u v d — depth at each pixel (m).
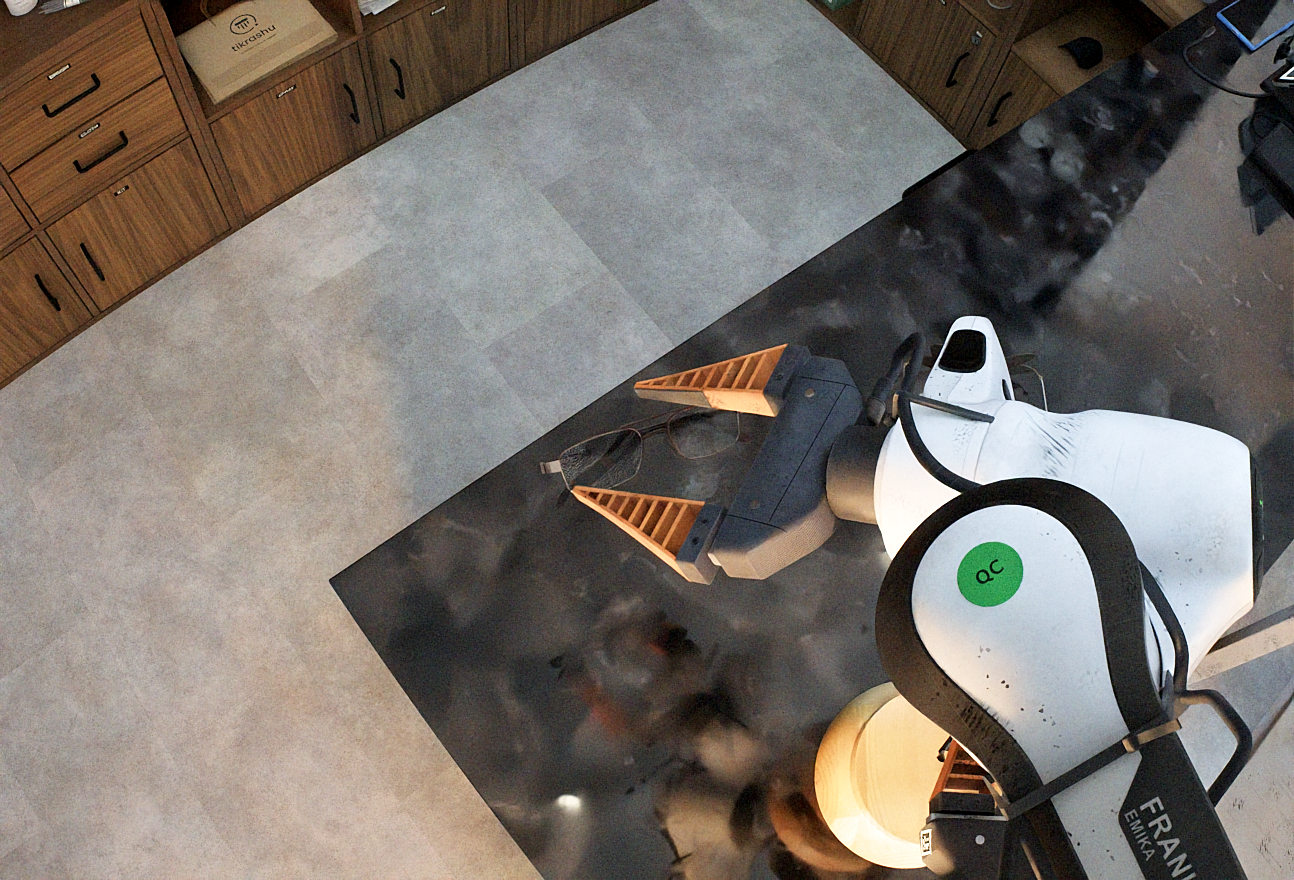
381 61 2.062
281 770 1.805
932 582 0.373
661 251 2.221
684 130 2.339
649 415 0.995
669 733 0.892
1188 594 0.423
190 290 2.135
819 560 0.954
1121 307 1.071
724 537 0.557
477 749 0.878
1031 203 1.111
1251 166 1.164
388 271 2.172
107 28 1.533
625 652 0.915
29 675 1.827
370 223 2.211
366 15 1.973
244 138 1.980
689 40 2.440
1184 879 0.300
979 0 2.085
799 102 2.389
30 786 1.751
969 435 0.488
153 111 1.757
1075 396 1.028
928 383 0.528
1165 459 0.433
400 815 1.792
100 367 2.062
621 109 2.351
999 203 1.107
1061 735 0.335
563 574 0.937
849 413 0.571
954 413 0.498
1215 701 0.373
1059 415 0.488
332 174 2.253
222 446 2.017
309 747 1.824
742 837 0.863
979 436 0.485
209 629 1.888
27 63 1.470
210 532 1.954
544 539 0.947
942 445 0.493
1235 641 1.362
